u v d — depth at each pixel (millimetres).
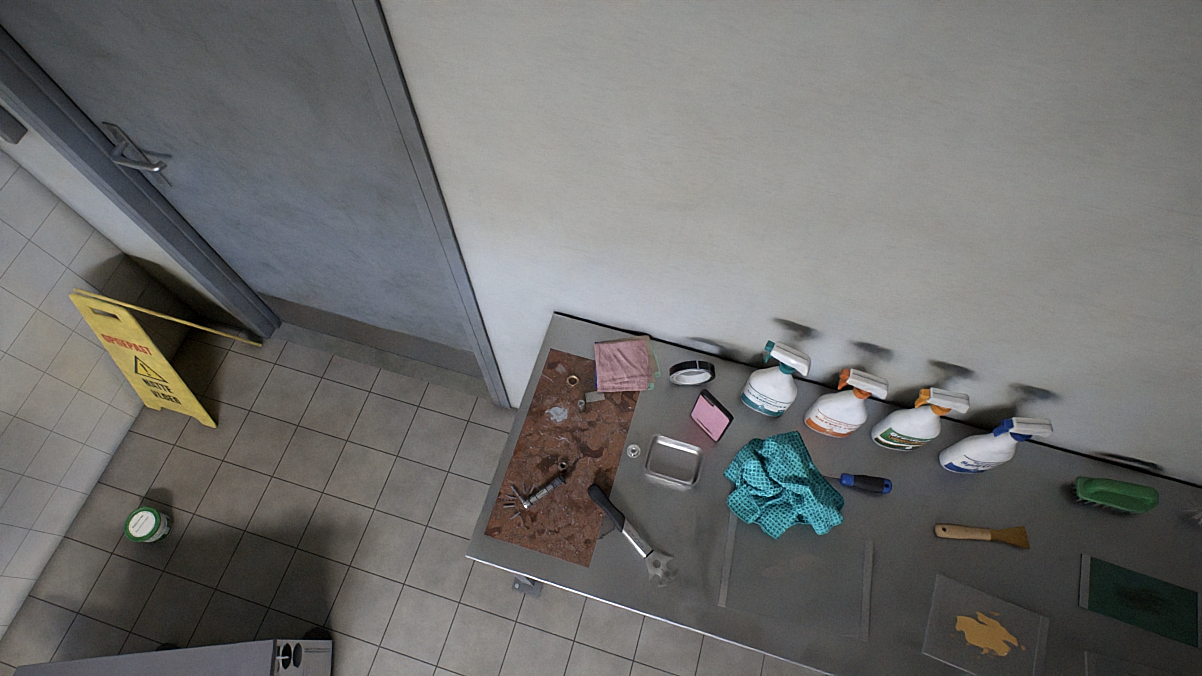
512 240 1378
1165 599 1331
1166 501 1414
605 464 1452
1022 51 707
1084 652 1293
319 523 2289
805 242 1100
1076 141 784
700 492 1427
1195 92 692
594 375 1539
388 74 1019
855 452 1462
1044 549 1375
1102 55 686
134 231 1995
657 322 1512
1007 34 696
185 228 1991
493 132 1087
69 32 1309
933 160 871
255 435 2420
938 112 804
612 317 1557
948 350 1260
